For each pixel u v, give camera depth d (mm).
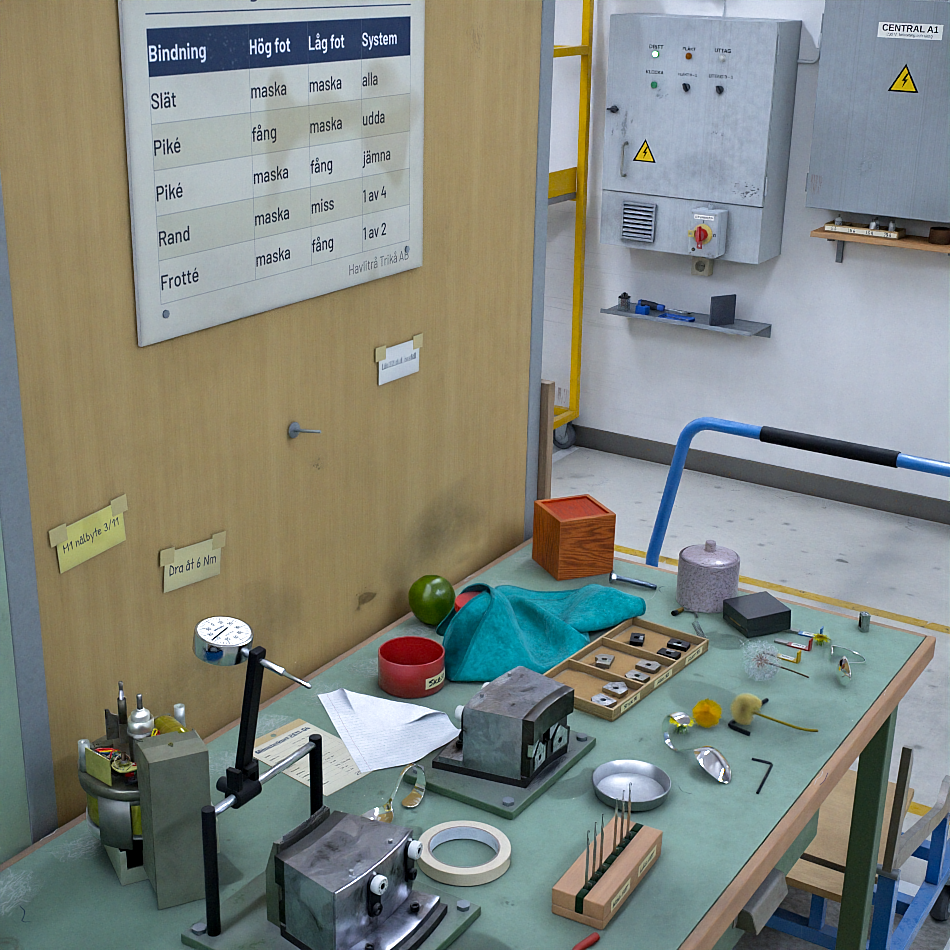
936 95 4548
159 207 1632
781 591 4516
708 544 2278
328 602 2081
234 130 1711
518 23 2202
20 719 1618
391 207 2007
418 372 2160
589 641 2151
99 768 1563
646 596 2329
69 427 1594
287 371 1897
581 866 1586
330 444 2009
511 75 2214
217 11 1648
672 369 5489
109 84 1545
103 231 1579
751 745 1899
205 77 1653
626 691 2008
